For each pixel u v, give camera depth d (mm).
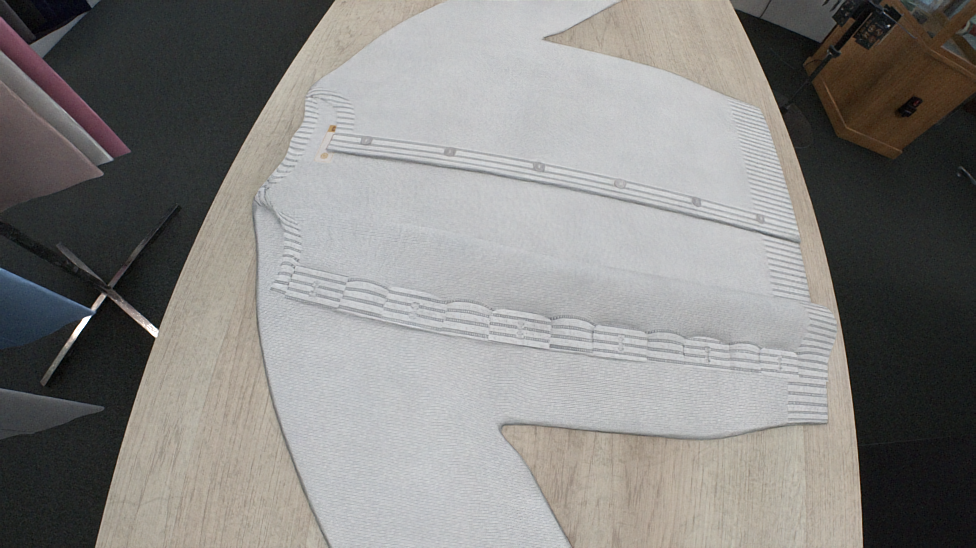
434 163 382
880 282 1308
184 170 1242
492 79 439
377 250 337
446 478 273
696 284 317
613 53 494
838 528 270
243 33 1576
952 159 1801
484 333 316
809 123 1667
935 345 1212
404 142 390
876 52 1390
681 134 433
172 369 287
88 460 838
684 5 587
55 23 701
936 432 1058
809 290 369
